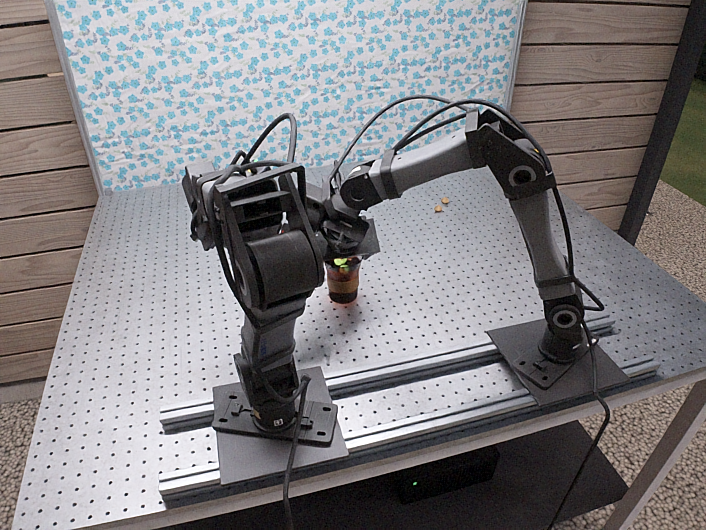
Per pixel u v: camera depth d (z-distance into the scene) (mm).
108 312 1039
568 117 1941
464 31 1524
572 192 2172
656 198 3432
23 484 707
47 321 1835
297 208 496
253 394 718
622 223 2357
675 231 3056
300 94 1498
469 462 1321
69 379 882
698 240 2970
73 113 1455
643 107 2010
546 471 1435
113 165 1456
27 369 1933
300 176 504
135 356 934
